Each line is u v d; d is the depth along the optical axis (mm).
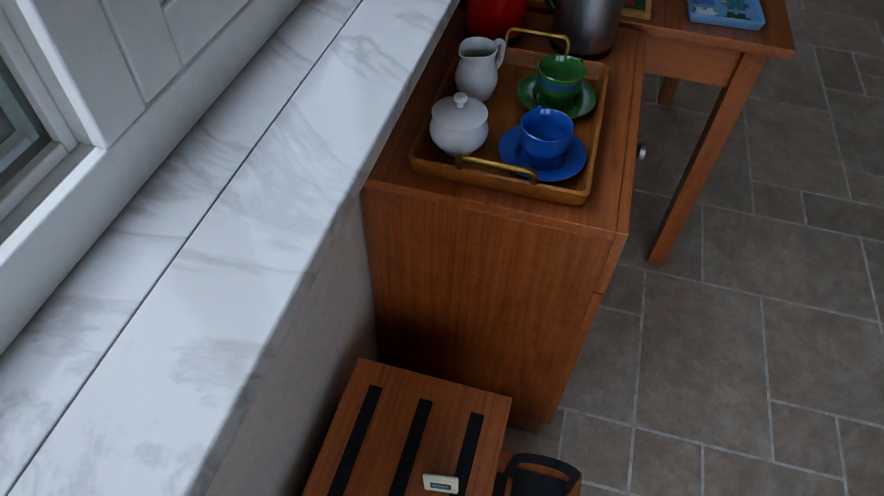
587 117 973
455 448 894
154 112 519
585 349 1544
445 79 985
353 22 712
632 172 902
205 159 552
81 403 396
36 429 383
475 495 850
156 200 517
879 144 2109
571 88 932
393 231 957
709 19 1174
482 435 908
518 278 960
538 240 878
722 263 1738
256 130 580
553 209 847
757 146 2082
